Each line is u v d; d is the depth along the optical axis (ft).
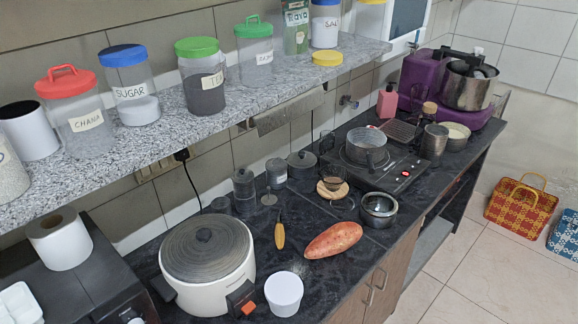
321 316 3.057
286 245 3.703
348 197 4.296
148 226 3.679
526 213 7.052
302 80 3.262
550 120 6.707
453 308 6.050
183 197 3.869
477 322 5.836
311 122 4.872
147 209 3.579
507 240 7.253
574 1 5.668
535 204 6.832
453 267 6.736
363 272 3.418
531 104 6.819
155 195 3.580
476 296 6.227
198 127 2.593
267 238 3.784
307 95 3.620
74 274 2.420
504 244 7.169
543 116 6.762
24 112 2.322
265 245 3.706
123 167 2.246
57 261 2.383
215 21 3.252
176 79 3.210
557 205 7.296
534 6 6.076
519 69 6.672
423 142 4.639
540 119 6.822
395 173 4.337
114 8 2.620
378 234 3.809
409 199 4.253
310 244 3.501
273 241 3.749
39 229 2.318
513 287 6.359
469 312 5.984
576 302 6.088
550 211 7.296
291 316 3.061
